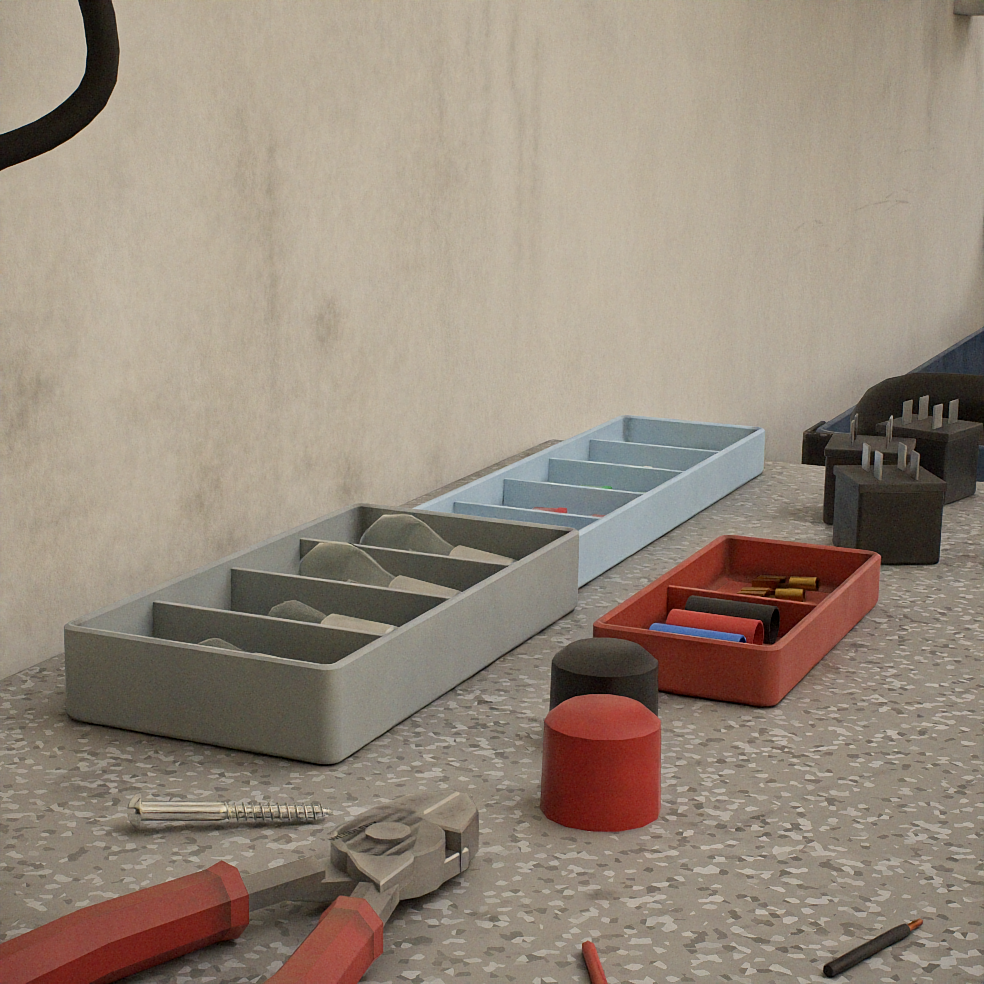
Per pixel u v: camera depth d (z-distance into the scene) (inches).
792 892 15.34
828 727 19.08
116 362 21.76
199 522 23.64
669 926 14.71
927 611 23.09
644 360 37.24
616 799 16.42
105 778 17.50
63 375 20.91
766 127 42.75
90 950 13.30
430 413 29.08
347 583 20.79
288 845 16.09
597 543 24.13
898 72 53.08
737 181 41.29
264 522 25.03
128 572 22.38
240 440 24.30
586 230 33.92
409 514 23.62
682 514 27.00
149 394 22.40
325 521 23.17
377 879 14.34
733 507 28.18
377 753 18.21
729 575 23.97
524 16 30.67
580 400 34.48
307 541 22.61
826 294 48.70
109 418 21.74
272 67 24.08
